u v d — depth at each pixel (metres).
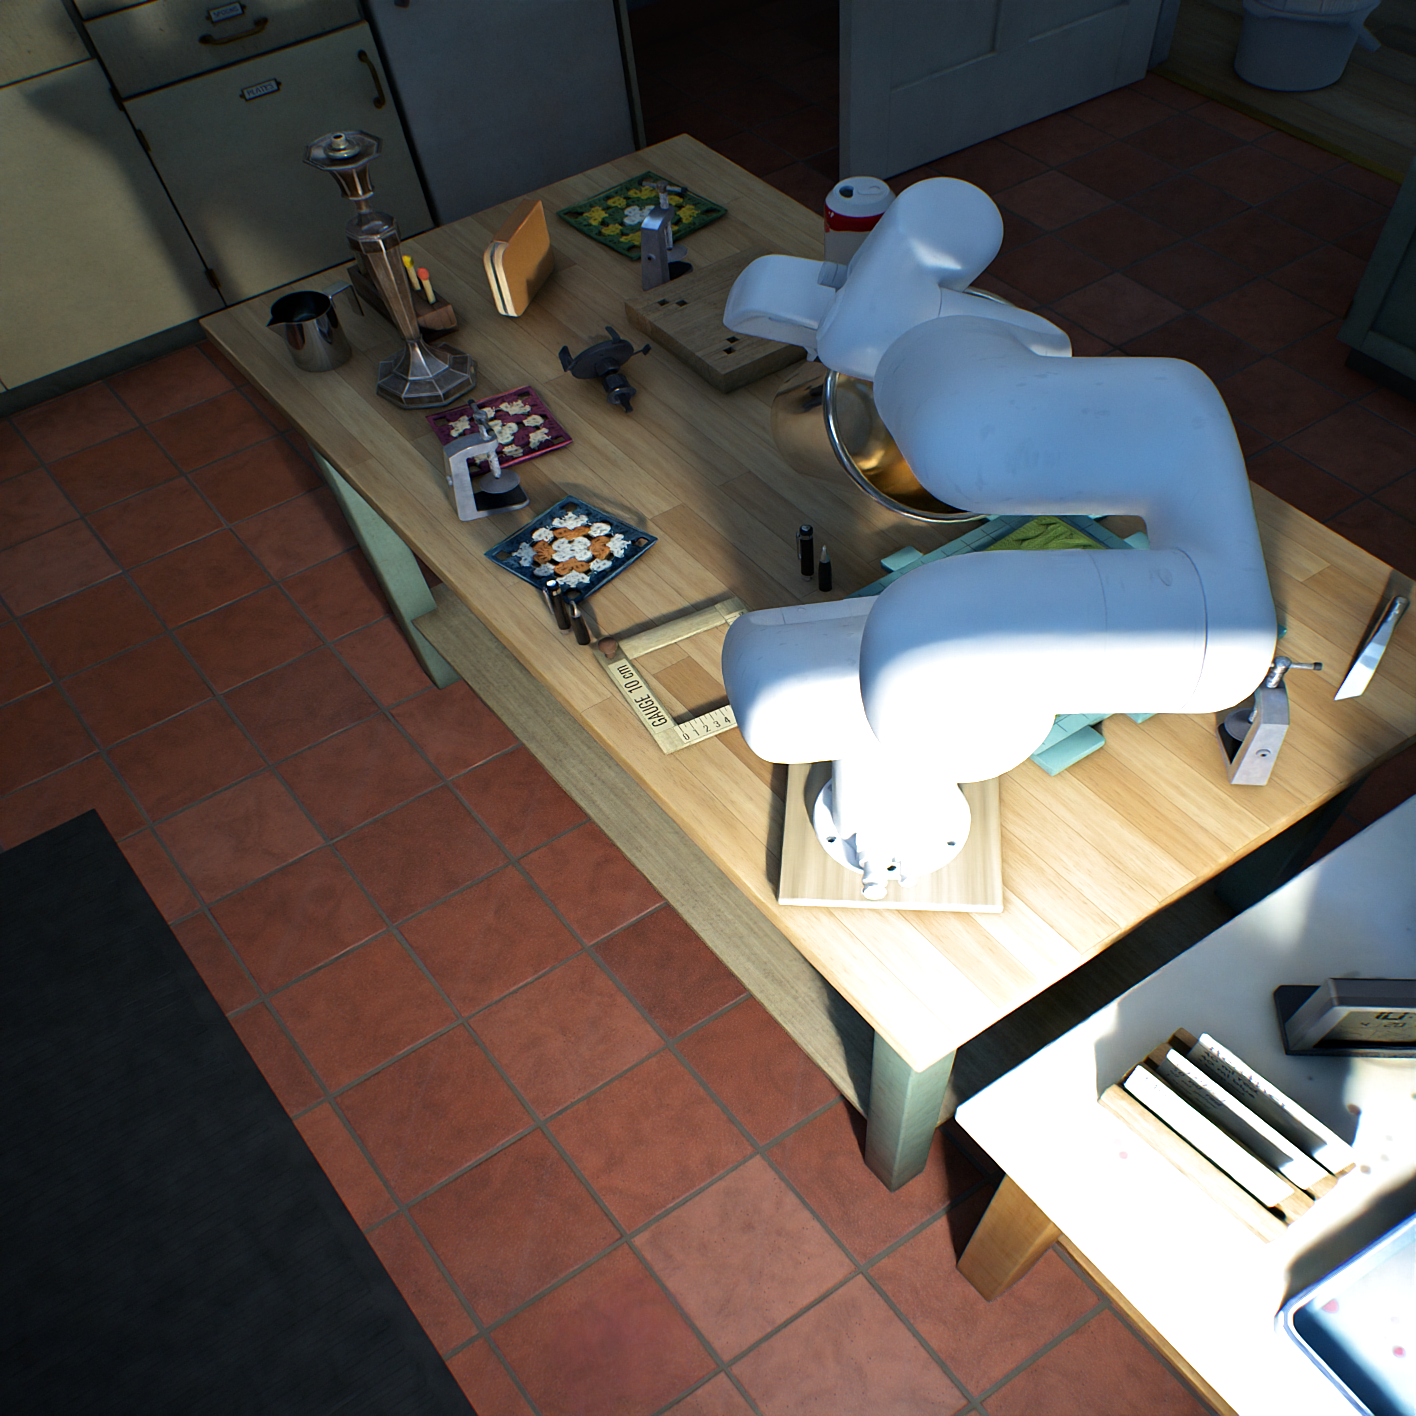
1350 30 3.183
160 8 2.332
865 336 0.824
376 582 2.449
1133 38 3.243
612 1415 1.593
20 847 2.130
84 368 2.811
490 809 2.132
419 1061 1.878
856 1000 1.043
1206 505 0.589
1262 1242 0.931
